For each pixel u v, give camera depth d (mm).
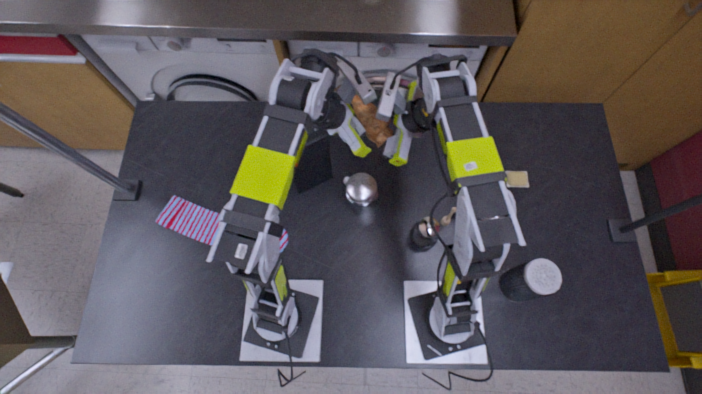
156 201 1028
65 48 1141
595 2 935
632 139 1538
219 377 1539
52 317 1628
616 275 946
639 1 926
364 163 1062
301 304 904
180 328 913
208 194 1034
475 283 725
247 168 534
